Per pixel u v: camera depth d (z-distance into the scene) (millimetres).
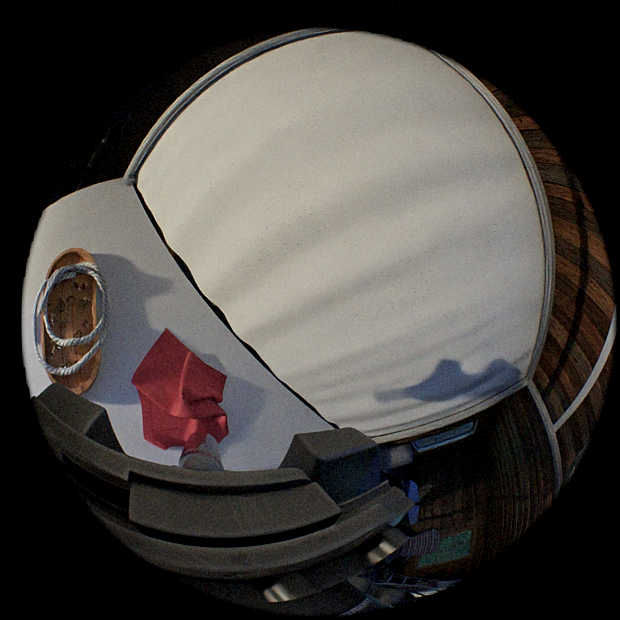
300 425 596
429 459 2691
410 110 156
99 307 185
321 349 519
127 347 233
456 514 1337
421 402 607
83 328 137
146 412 220
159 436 218
